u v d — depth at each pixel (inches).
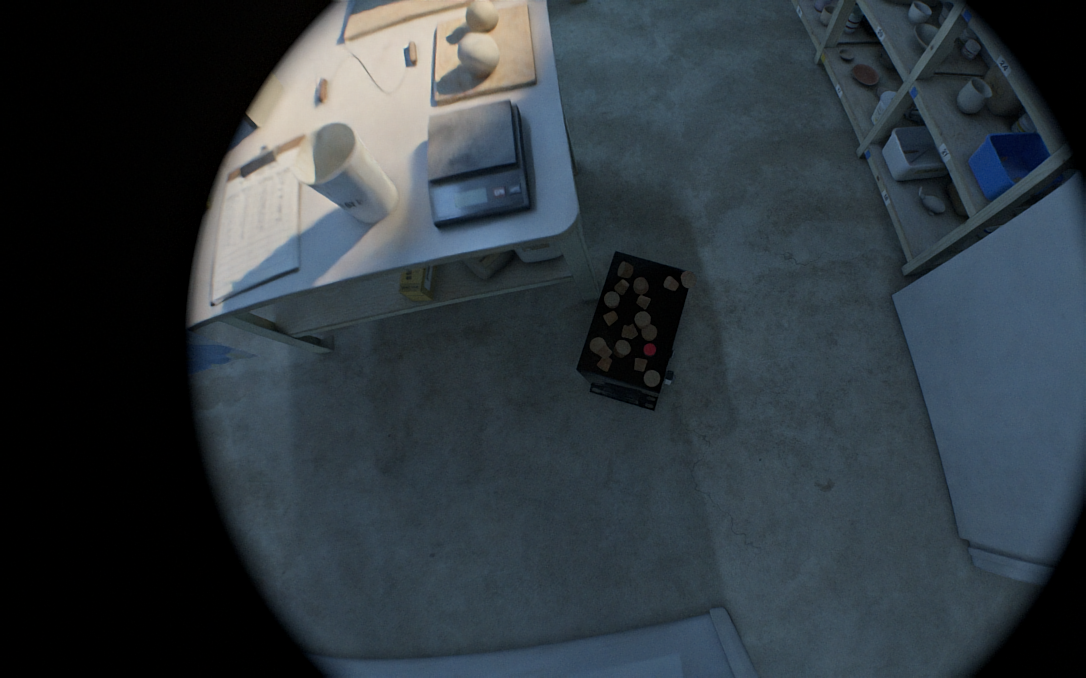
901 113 56.98
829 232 64.17
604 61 71.95
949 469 54.10
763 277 62.21
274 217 26.06
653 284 47.41
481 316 60.26
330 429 55.99
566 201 26.56
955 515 53.67
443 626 50.18
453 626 50.23
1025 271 37.44
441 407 57.07
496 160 25.16
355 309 50.25
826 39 67.21
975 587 51.64
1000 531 45.02
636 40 73.34
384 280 51.21
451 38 29.57
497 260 49.20
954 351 50.14
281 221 25.97
